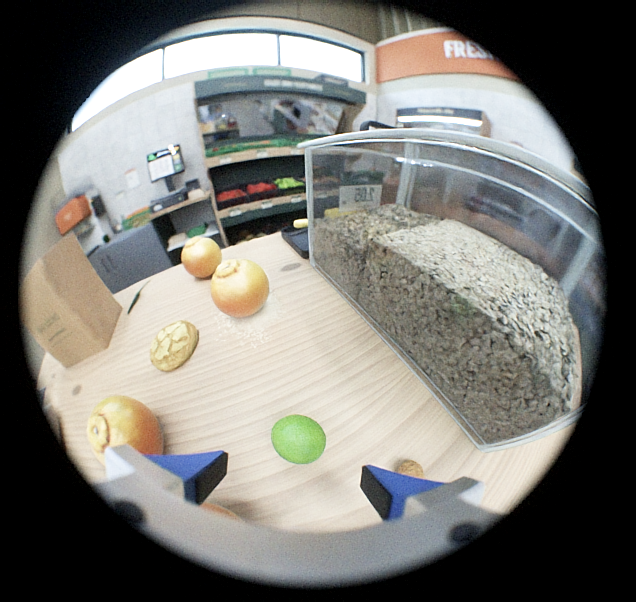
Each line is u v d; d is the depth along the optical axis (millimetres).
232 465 94
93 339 140
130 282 1236
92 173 671
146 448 64
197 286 276
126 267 1142
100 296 177
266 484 85
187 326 192
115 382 128
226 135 1310
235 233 2105
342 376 157
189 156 1286
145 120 752
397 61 932
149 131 861
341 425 122
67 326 100
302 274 287
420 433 106
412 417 119
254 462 98
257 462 98
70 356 112
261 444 110
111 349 164
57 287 76
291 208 1664
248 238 1841
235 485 81
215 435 112
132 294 270
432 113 988
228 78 724
